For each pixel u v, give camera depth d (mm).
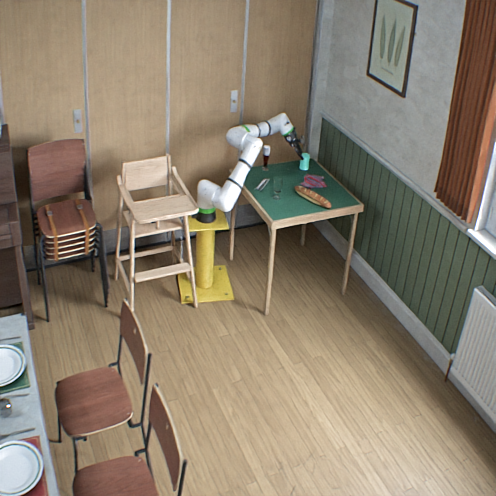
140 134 4324
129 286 3998
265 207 3995
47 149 3790
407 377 3822
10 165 3566
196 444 3281
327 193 4226
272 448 3297
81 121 4070
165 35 4045
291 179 4359
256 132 4264
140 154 4401
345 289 4489
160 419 2430
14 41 3584
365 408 3584
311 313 4300
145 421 3383
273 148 4902
